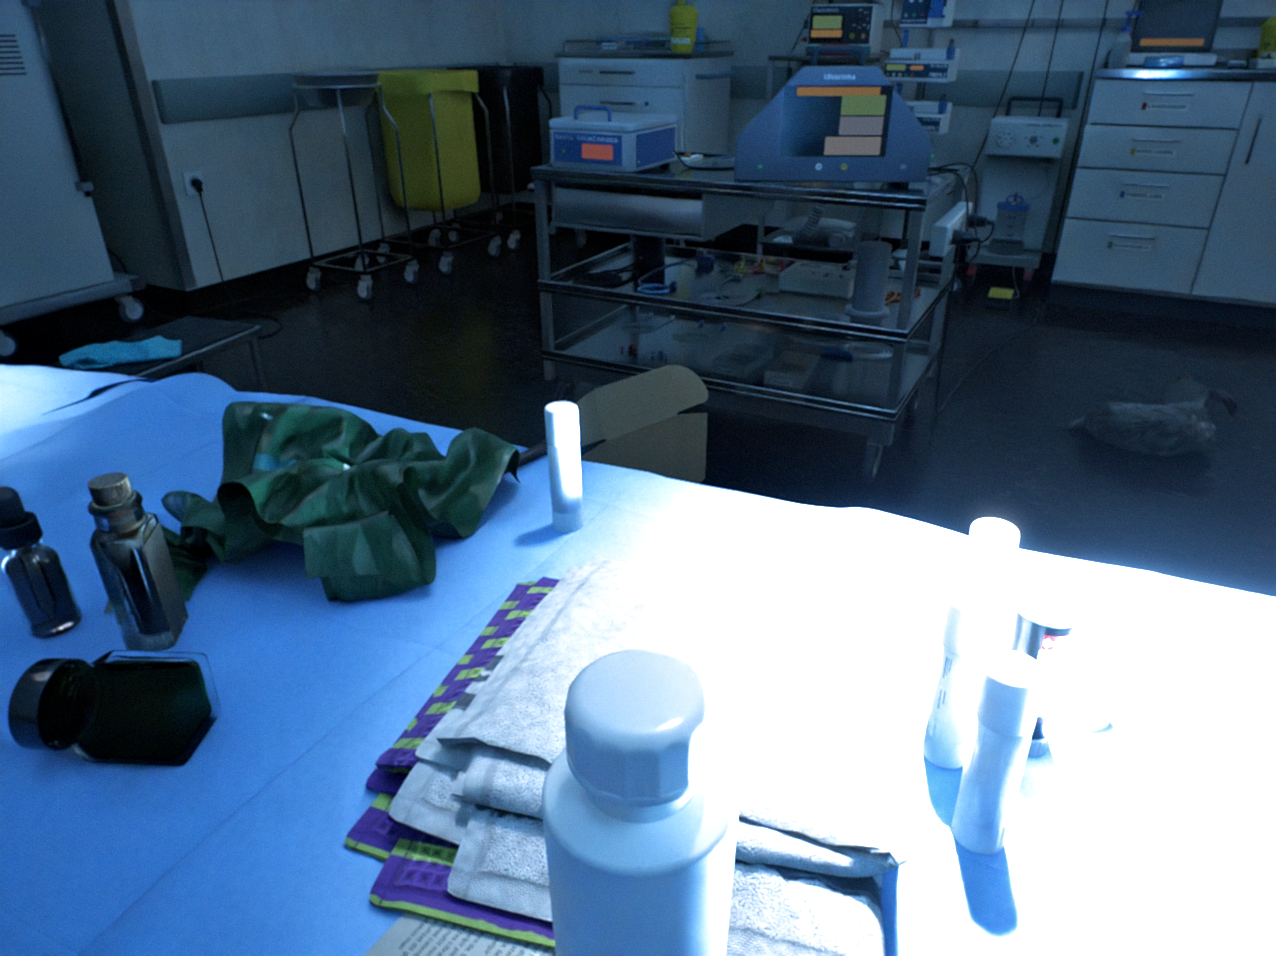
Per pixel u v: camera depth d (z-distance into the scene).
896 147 2.060
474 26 4.666
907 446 2.440
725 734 0.350
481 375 2.944
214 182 3.514
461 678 0.419
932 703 0.376
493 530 0.575
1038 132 3.559
